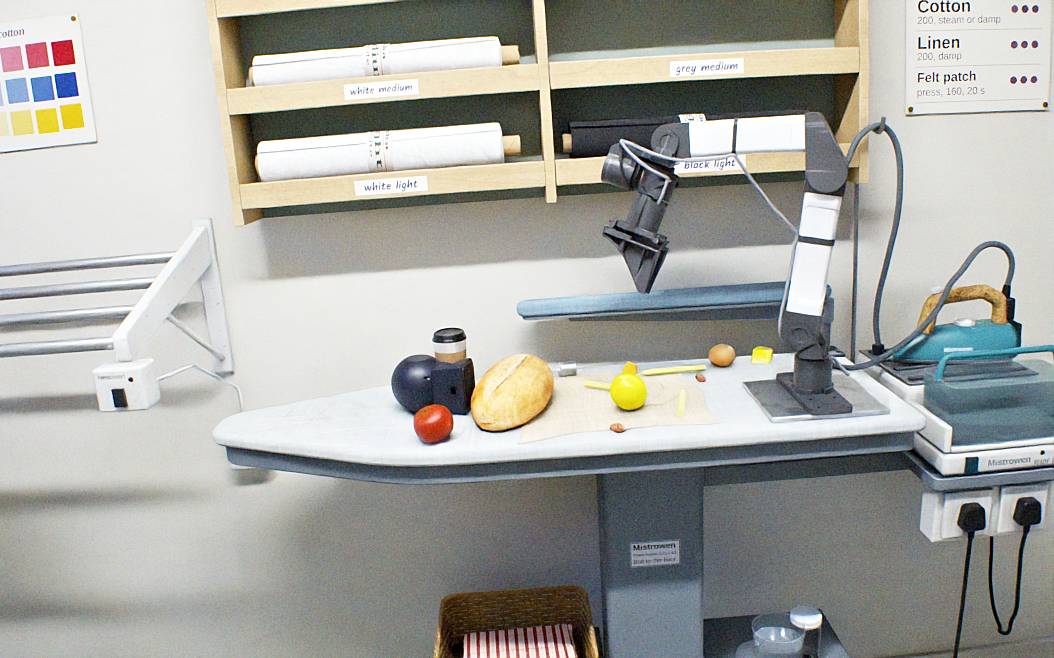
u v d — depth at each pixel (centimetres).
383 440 135.9
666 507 146.7
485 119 159.0
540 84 145.5
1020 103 158.2
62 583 186.2
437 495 180.0
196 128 160.7
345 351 172.0
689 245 166.4
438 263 167.4
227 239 166.2
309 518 181.5
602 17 154.2
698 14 153.9
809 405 131.6
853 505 180.7
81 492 180.3
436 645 156.4
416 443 133.6
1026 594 186.9
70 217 165.0
